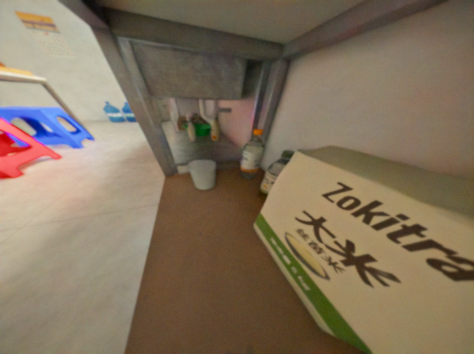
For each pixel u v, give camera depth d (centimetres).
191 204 44.8
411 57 20.3
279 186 20.9
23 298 31.3
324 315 18.8
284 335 20.1
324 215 14.6
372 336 13.0
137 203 61.1
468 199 8.1
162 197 47.5
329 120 33.8
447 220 7.7
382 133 25.0
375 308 12.0
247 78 69.3
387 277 10.4
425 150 20.7
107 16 25.7
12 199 60.3
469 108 16.9
